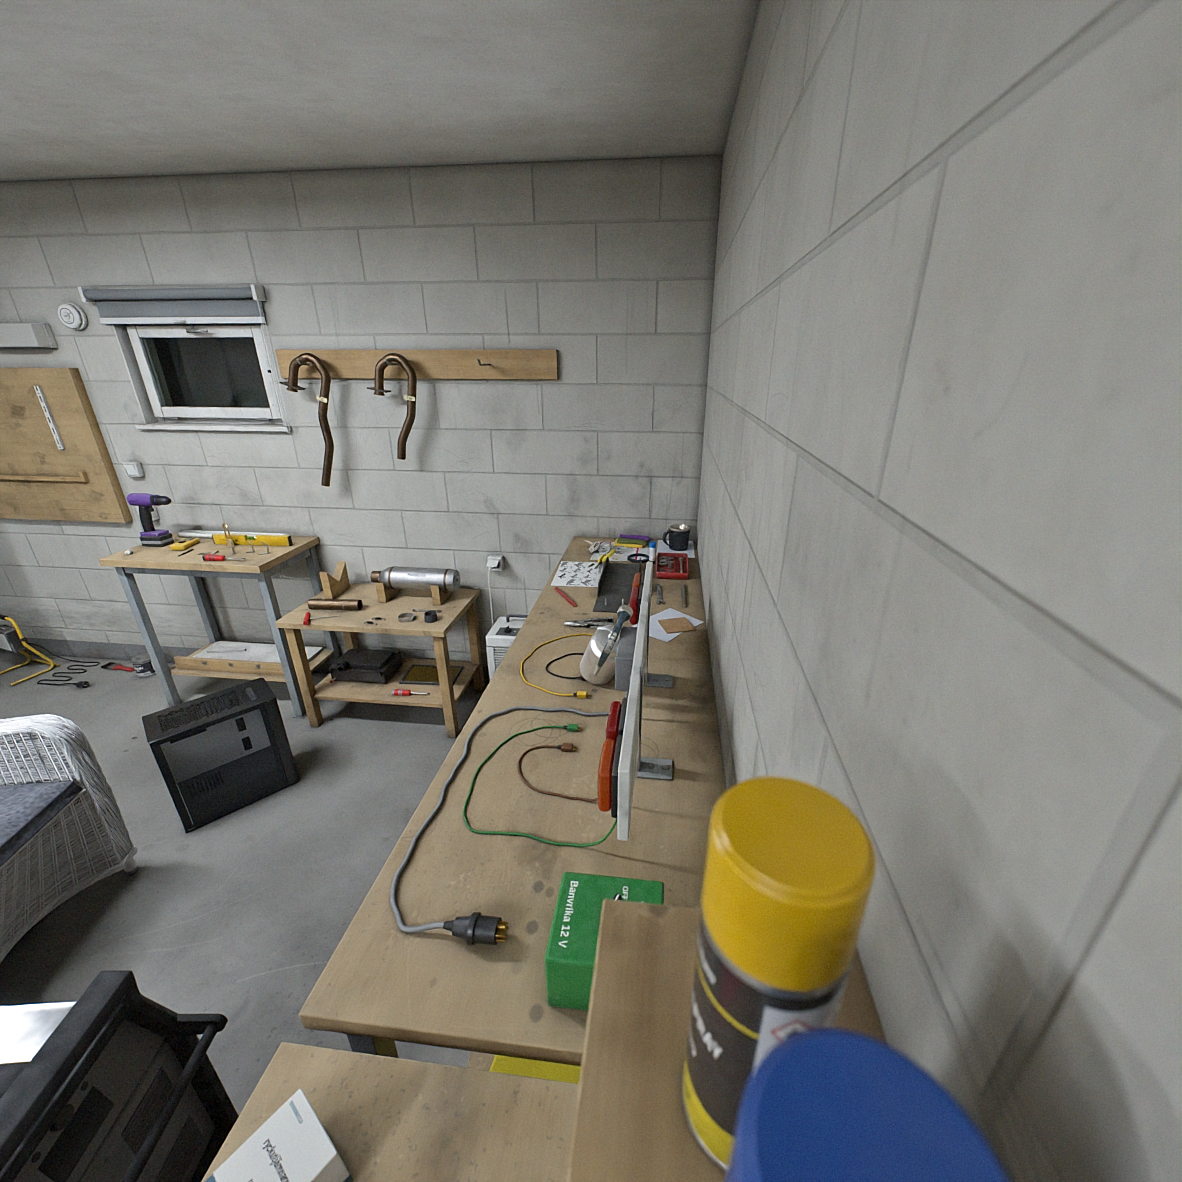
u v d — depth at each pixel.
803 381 0.594
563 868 0.905
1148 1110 0.152
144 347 2.545
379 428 2.525
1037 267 0.215
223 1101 0.975
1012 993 0.210
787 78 0.771
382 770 2.394
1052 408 0.203
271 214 2.220
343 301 2.322
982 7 0.265
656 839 0.960
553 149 1.932
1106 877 0.169
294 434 2.583
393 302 2.301
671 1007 0.333
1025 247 0.223
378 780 2.337
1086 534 0.184
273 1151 0.525
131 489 2.801
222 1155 0.577
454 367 2.358
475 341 2.326
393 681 2.735
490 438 2.484
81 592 3.103
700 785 1.082
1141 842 0.158
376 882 0.880
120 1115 0.802
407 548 2.756
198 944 1.679
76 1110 0.746
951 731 0.263
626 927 0.380
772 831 0.211
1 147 1.924
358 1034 0.704
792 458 0.630
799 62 0.694
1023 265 0.224
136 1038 0.842
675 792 1.065
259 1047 1.427
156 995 1.543
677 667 1.501
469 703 2.865
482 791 1.066
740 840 0.207
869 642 0.371
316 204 2.187
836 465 0.463
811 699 0.506
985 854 0.231
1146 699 0.158
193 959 1.636
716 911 0.216
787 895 0.188
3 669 3.171
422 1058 1.405
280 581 2.921
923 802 0.287
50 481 2.785
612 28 1.230
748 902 0.197
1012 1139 0.207
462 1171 0.566
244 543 2.644
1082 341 0.190
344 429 2.546
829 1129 0.129
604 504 2.547
